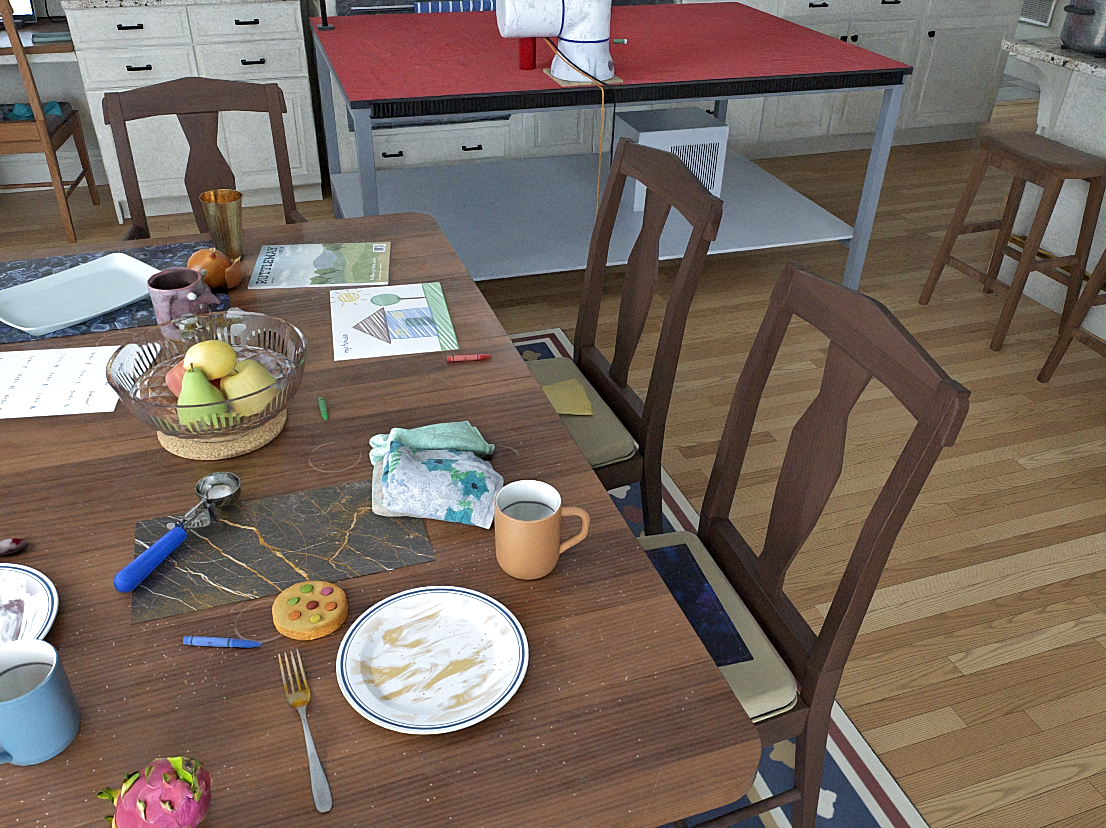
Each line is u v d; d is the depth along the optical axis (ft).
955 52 16.066
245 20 12.311
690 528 7.795
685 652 3.378
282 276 5.981
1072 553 7.644
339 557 3.767
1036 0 21.007
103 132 12.484
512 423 4.622
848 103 15.921
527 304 11.324
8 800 2.829
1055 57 9.818
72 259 6.173
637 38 11.159
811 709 4.551
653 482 6.438
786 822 5.531
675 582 5.048
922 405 3.783
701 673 3.297
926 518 7.992
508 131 14.227
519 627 3.385
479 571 3.718
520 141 14.431
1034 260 10.991
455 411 4.705
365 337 5.331
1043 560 7.564
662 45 10.847
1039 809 5.654
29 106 12.773
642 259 6.196
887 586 7.275
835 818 5.559
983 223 11.079
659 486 6.482
